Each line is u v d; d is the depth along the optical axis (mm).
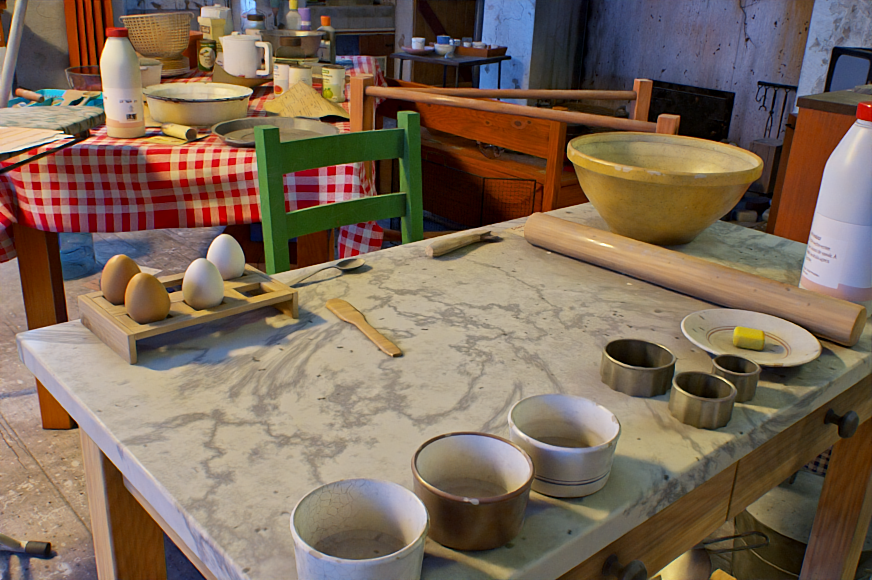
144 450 677
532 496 644
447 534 577
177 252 3527
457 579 554
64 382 775
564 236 1155
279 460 673
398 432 722
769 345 912
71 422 2213
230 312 873
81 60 5115
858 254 974
